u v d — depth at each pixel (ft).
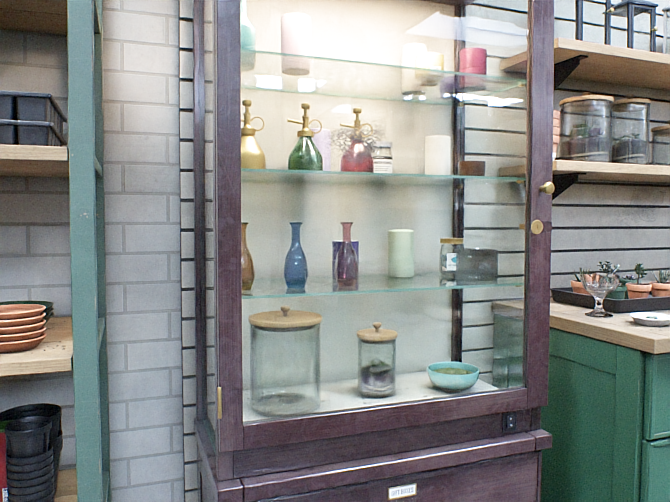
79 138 3.117
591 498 4.597
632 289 5.335
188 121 4.684
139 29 4.577
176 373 4.803
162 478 4.798
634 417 4.179
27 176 4.279
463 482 4.207
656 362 4.092
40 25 4.141
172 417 4.807
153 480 4.772
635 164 5.320
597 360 4.514
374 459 3.983
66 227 4.452
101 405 4.472
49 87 4.364
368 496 3.932
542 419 5.151
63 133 4.414
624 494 4.266
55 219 4.422
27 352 3.270
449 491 4.167
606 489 4.448
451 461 4.116
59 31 4.282
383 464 3.922
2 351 3.243
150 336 4.715
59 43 4.374
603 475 4.477
